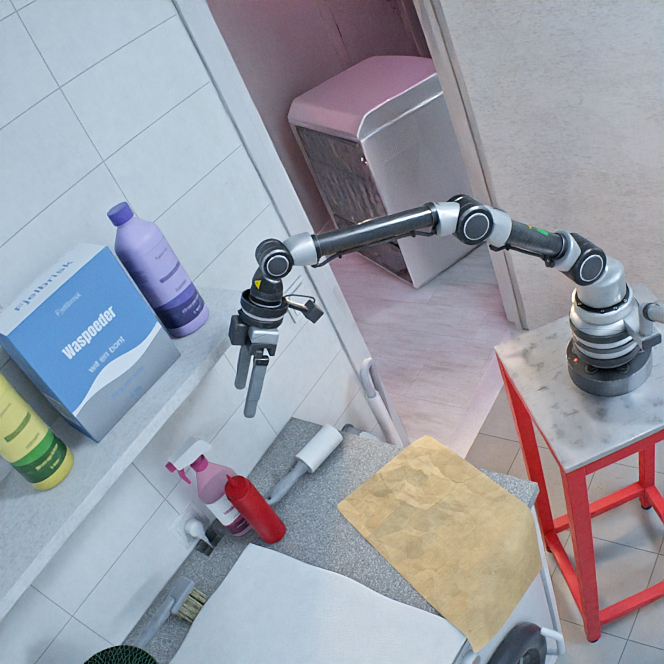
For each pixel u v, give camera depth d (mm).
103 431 940
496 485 1150
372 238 891
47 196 976
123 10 1026
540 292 2448
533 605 1315
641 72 1613
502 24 1758
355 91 2939
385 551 1135
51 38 932
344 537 1195
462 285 3108
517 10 1698
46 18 917
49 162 969
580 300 1116
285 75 3482
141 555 1207
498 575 1017
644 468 1724
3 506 907
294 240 865
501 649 1153
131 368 963
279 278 868
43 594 1037
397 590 1066
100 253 892
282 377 1473
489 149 2116
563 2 1600
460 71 2013
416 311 3093
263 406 1435
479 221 910
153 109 1111
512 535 1059
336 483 1306
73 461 920
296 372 1509
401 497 1215
